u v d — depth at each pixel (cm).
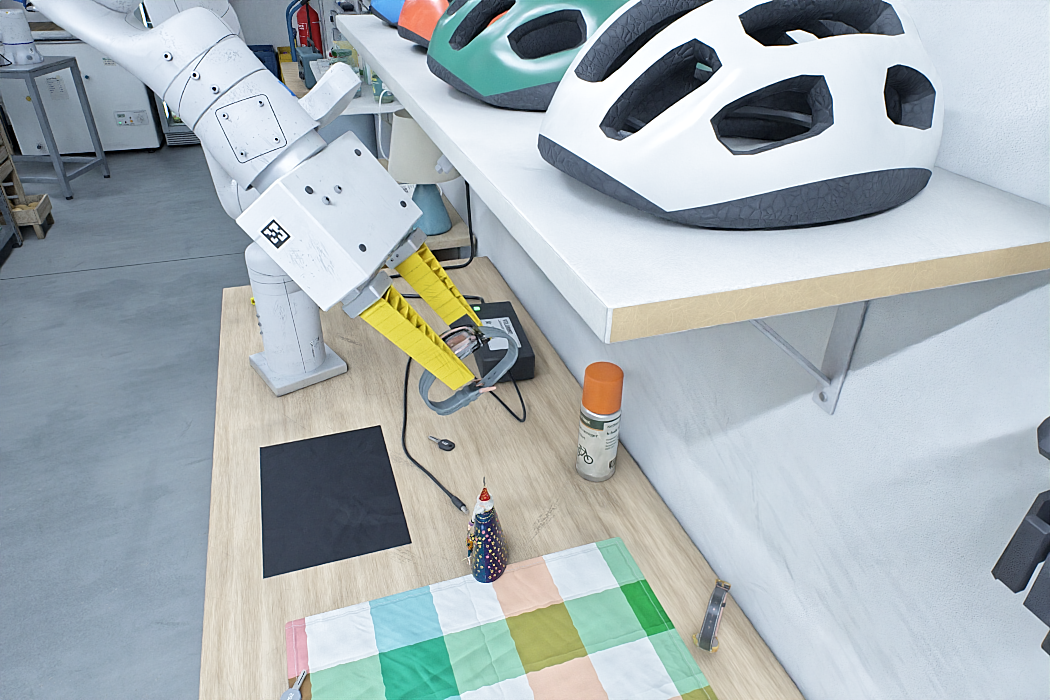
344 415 103.2
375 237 51.3
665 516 86.5
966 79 42.5
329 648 70.0
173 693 159.6
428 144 150.2
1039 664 43.9
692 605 75.2
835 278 31.2
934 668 52.1
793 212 34.0
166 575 188.2
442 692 66.2
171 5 74.2
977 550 47.0
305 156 49.2
